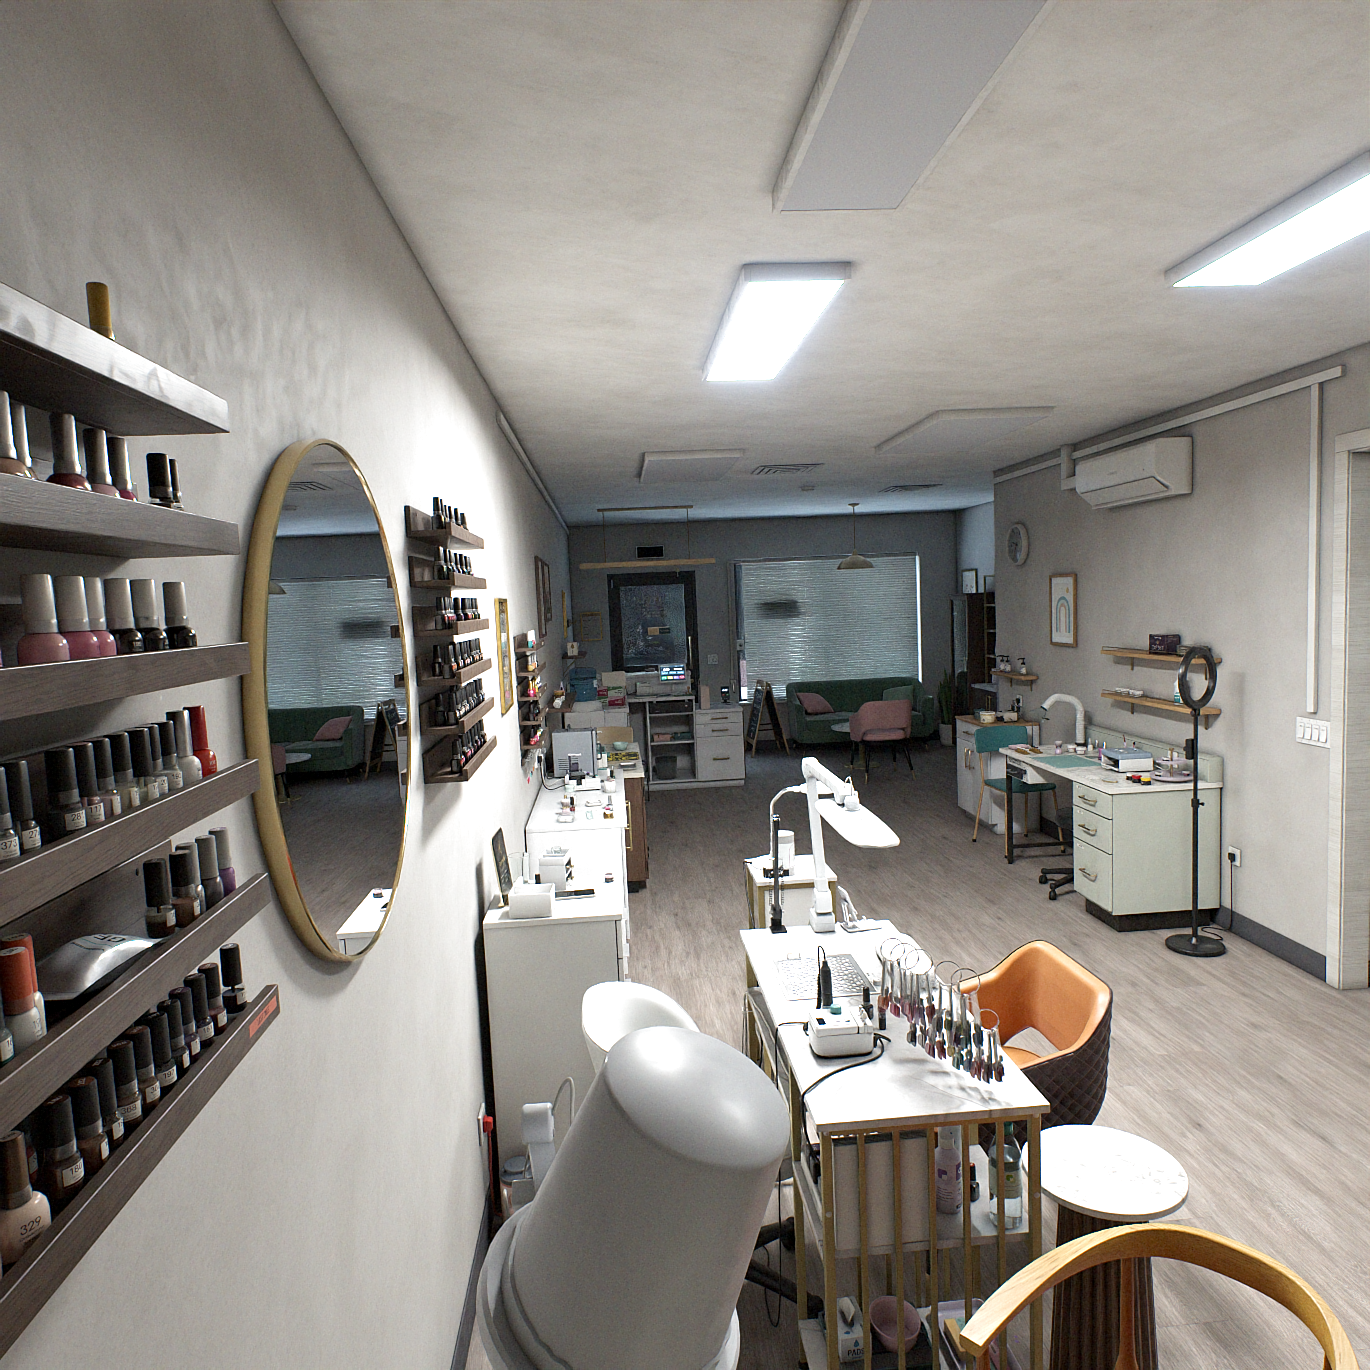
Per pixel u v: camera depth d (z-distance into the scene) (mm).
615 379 3900
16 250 753
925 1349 2135
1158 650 5285
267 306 1324
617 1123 751
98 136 889
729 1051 867
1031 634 7087
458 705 2290
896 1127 1875
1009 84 1742
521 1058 2852
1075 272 2816
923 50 1541
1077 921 5176
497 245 2403
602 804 4869
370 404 1889
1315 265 2852
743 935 2891
